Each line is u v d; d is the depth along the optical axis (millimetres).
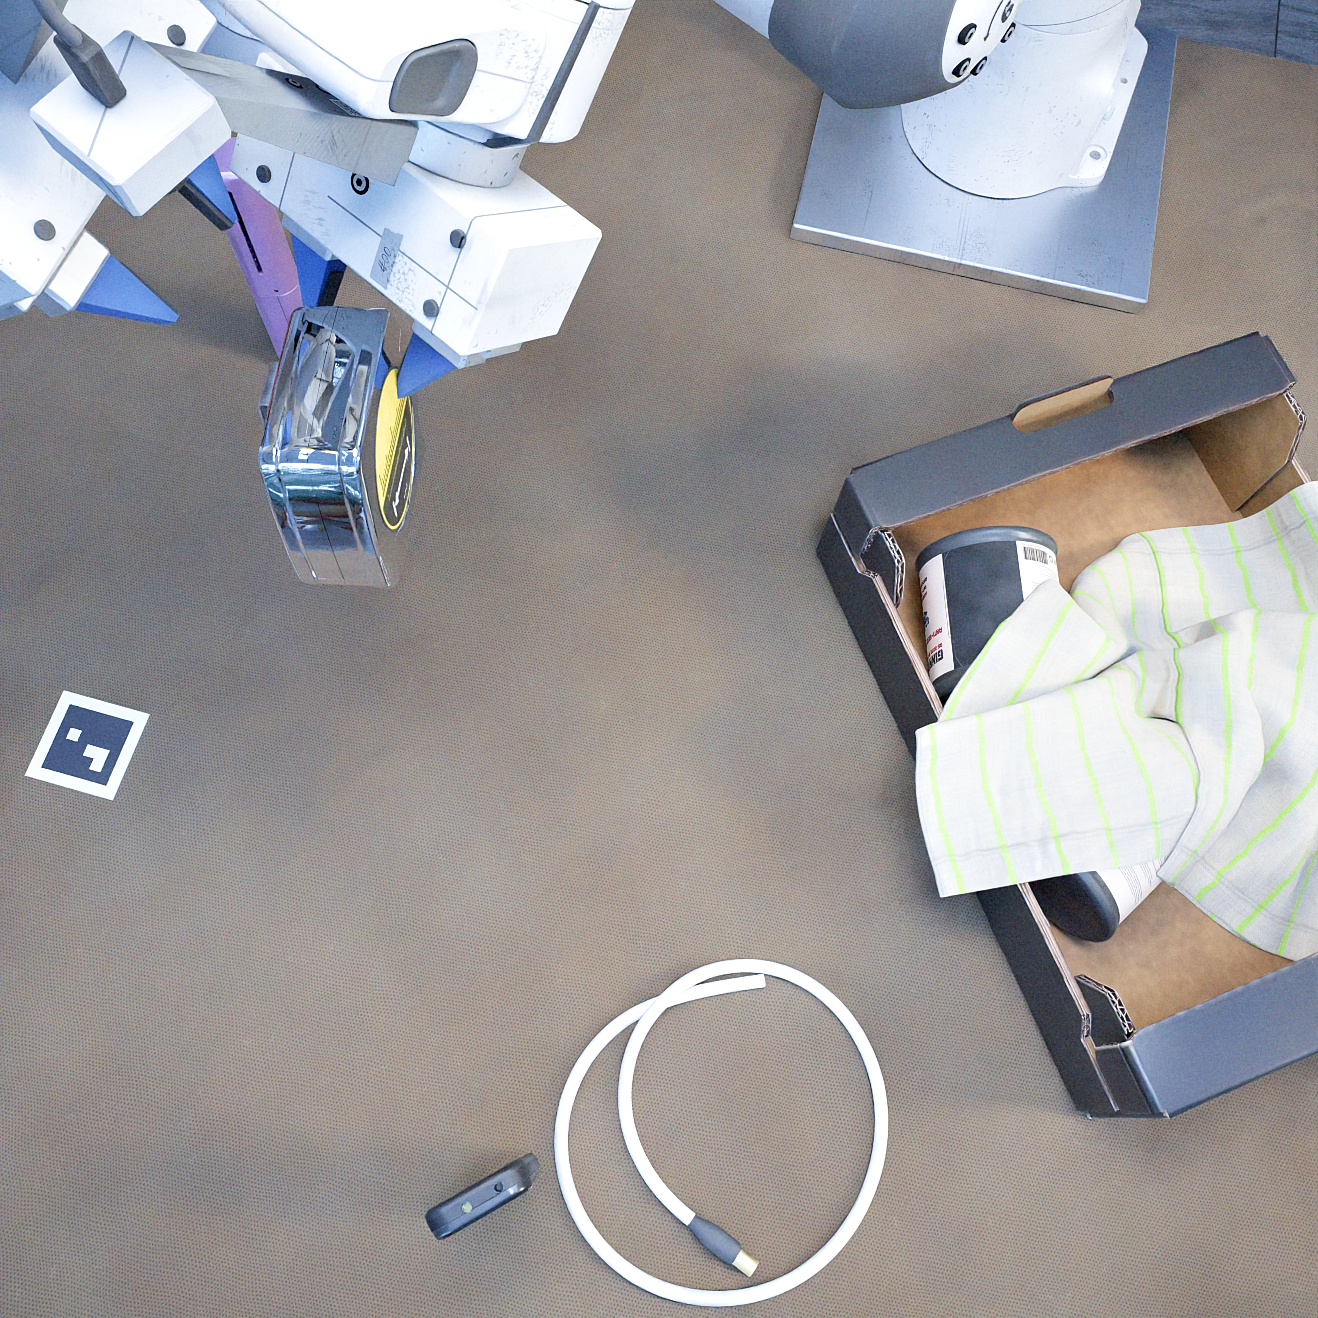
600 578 868
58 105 335
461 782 816
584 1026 769
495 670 842
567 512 883
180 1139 738
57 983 764
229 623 845
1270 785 778
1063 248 955
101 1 392
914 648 775
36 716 818
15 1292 708
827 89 442
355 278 939
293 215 458
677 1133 751
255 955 775
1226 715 752
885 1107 754
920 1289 728
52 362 905
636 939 788
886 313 949
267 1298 713
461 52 376
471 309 433
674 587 868
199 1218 725
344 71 358
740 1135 752
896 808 823
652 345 931
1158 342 951
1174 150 1012
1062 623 761
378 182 434
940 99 936
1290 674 766
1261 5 2115
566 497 887
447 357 472
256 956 774
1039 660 757
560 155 985
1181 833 736
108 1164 732
